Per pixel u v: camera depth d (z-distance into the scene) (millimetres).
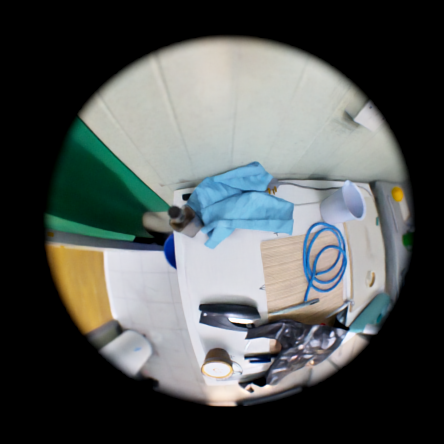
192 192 320
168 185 346
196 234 314
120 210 350
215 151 246
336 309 262
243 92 122
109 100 75
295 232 323
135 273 994
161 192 377
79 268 921
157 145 195
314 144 228
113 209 311
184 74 85
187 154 241
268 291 281
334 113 134
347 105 106
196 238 311
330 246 302
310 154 266
